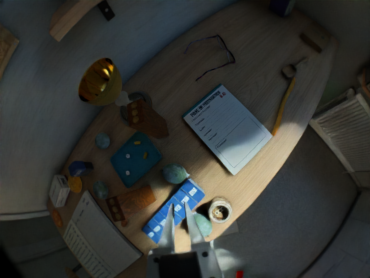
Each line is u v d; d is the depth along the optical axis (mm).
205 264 82
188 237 304
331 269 452
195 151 364
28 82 141
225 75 415
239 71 416
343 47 462
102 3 186
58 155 335
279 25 470
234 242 987
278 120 359
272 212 1035
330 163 1083
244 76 410
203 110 379
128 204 222
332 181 1028
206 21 490
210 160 355
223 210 294
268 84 399
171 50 458
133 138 381
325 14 416
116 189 348
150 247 297
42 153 261
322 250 799
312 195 1026
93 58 282
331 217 914
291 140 351
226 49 414
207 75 419
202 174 348
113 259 265
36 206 263
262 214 1040
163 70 437
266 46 439
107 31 262
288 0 385
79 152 386
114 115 409
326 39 414
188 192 312
